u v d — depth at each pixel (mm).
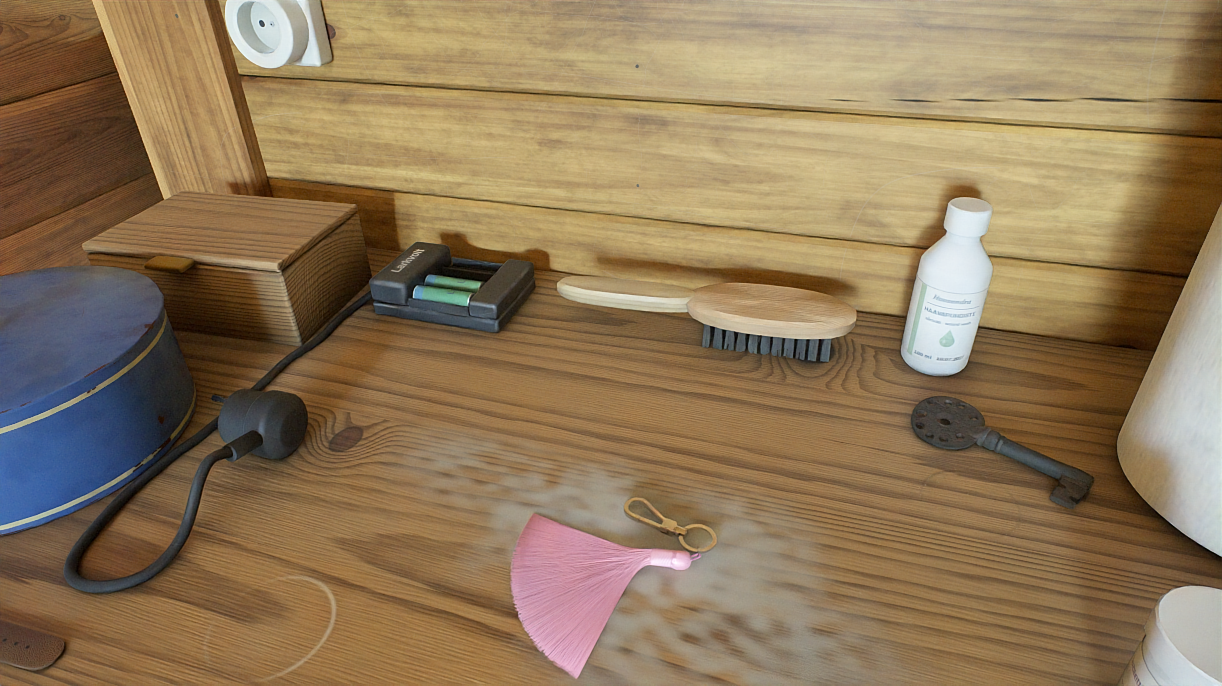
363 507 436
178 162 730
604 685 339
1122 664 341
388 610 376
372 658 353
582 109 593
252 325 581
